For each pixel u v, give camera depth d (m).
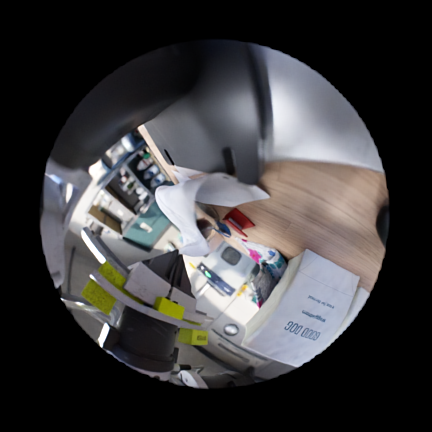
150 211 2.012
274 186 0.075
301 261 0.095
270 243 0.163
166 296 0.074
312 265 0.084
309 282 0.075
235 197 0.118
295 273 0.096
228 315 1.366
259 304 0.131
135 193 1.530
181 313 0.064
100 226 0.936
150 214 2.037
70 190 0.502
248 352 0.695
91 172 0.626
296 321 0.052
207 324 1.316
